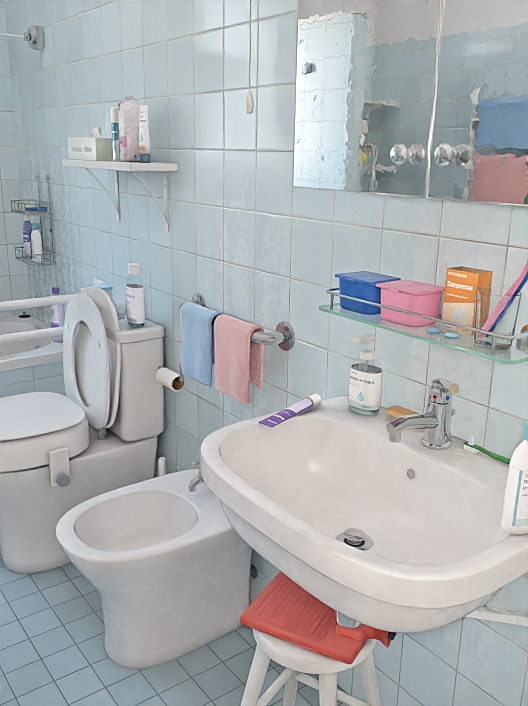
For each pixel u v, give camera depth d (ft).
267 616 4.555
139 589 5.669
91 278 8.861
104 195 8.133
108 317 7.165
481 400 4.203
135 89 7.103
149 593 5.750
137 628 5.918
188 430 7.371
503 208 3.868
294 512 4.312
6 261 10.703
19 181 10.528
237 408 6.497
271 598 4.733
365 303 4.307
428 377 4.517
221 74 5.840
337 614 4.100
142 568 5.490
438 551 3.899
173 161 6.717
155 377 7.356
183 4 6.135
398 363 4.716
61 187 9.191
